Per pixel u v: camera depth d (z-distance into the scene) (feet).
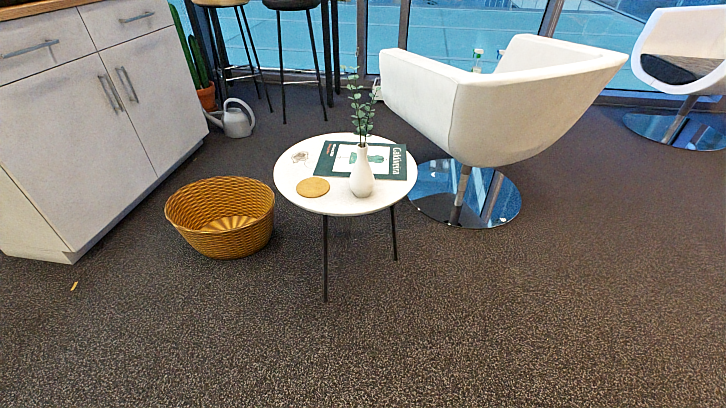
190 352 3.354
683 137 6.956
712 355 3.381
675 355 3.378
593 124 7.472
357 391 3.084
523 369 3.255
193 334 3.503
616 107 8.221
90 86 3.974
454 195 5.344
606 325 3.630
